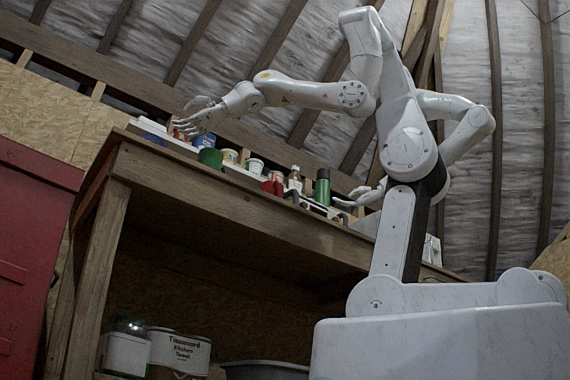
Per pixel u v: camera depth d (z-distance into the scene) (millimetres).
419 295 943
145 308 1615
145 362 1159
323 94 1246
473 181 2868
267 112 2488
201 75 2267
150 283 1667
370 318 814
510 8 2471
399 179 1150
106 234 1054
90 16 1920
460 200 2923
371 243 1620
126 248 1608
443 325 750
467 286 894
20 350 747
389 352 757
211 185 1285
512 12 2476
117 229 1078
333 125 2667
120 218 1094
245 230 1595
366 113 1244
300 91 1284
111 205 1090
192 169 1263
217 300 1825
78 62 1799
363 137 2699
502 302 812
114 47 2037
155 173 1182
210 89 2314
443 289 920
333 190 2540
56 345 1265
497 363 668
